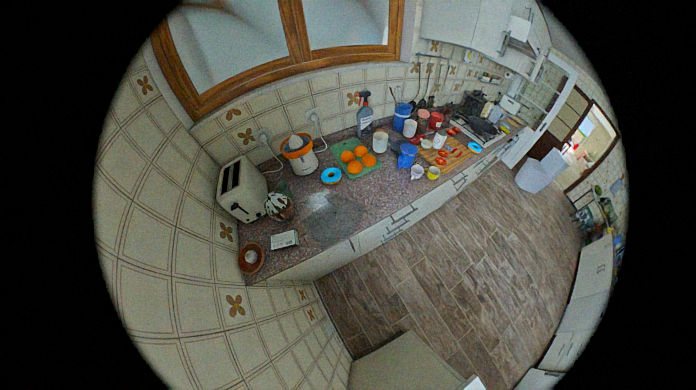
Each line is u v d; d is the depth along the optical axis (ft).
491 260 3.930
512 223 4.577
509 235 4.322
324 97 2.011
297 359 1.280
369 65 1.838
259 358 0.834
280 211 1.566
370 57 1.963
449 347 2.690
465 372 2.111
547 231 4.117
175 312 0.407
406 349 2.141
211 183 1.511
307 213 1.908
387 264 4.192
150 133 0.521
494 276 3.623
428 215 5.010
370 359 2.347
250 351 0.812
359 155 2.387
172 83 0.683
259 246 1.549
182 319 0.430
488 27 0.819
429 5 1.045
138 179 0.407
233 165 1.633
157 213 0.579
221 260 1.201
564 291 2.383
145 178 0.486
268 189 2.158
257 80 1.473
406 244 4.497
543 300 2.628
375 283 3.907
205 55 0.788
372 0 1.121
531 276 3.297
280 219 1.650
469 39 1.063
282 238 1.632
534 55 1.005
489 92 3.870
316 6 1.004
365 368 2.048
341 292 3.789
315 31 1.324
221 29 0.659
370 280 3.958
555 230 4.050
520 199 5.188
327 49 1.600
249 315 1.141
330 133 2.631
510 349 2.097
